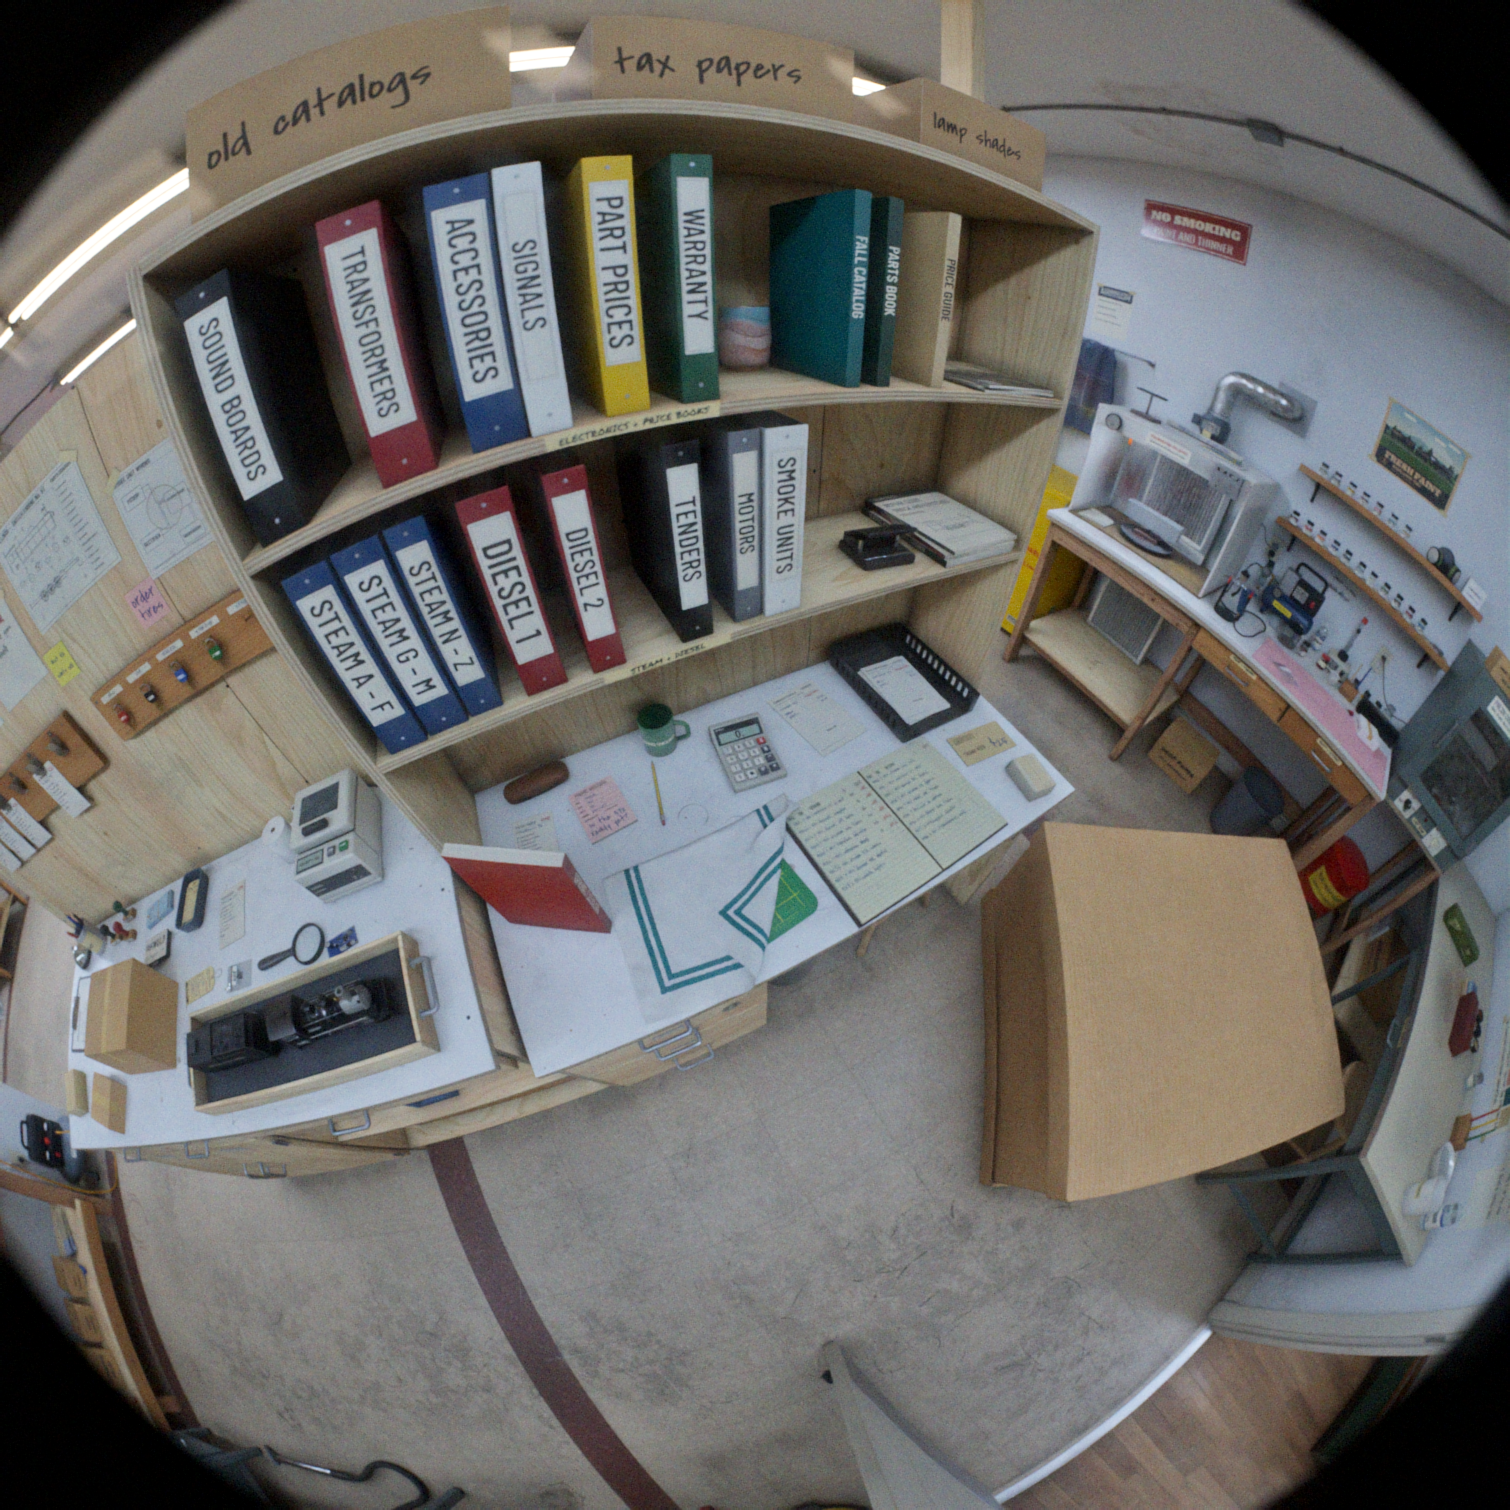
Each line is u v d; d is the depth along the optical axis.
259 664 0.611
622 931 0.884
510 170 0.224
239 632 0.542
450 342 0.331
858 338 0.519
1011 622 2.619
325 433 0.414
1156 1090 0.788
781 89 0.240
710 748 1.171
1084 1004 0.956
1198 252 0.984
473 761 1.022
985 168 0.344
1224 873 1.142
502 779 1.100
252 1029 0.464
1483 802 0.591
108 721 0.418
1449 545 0.622
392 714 0.563
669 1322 0.803
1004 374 0.752
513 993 0.794
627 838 1.015
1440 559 0.648
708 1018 0.969
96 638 0.351
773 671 1.304
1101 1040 0.893
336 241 0.191
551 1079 0.942
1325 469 1.047
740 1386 0.656
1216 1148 0.649
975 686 1.271
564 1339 0.719
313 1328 0.457
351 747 0.548
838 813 1.042
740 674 1.254
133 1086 0.345
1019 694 2.388
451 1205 0.963
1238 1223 0.728
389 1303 0.656
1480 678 0.508
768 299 0.644
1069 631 2.417
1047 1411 0.448
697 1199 1.077
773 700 1.269
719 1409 0.592
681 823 1.040
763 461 0.595
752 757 1.128
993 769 1.128
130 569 0.355
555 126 0.212
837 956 1.584
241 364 0.213
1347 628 1.211
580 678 0.694
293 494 0.331
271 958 0.617
